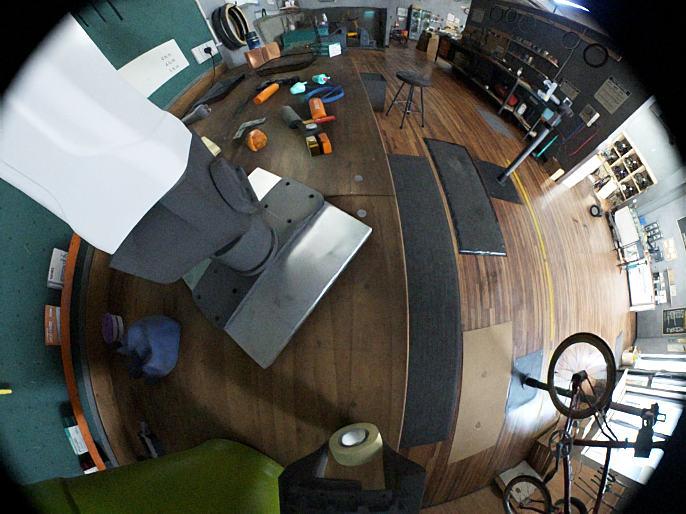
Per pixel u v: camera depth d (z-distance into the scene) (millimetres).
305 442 177
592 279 753
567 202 978
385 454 123
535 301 921
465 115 1334
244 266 170
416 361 985
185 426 191
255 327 190
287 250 201
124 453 146
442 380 939
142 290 243
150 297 237
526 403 758
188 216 63
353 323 199
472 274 1037
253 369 200
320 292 190
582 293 786
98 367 191
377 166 232
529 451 583
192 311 222
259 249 166
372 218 218
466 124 1297
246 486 99
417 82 788
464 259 1060
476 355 936
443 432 857
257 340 187
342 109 268
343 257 194
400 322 193
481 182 1142
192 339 214
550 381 441
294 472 88
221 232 83
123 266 57
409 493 66
